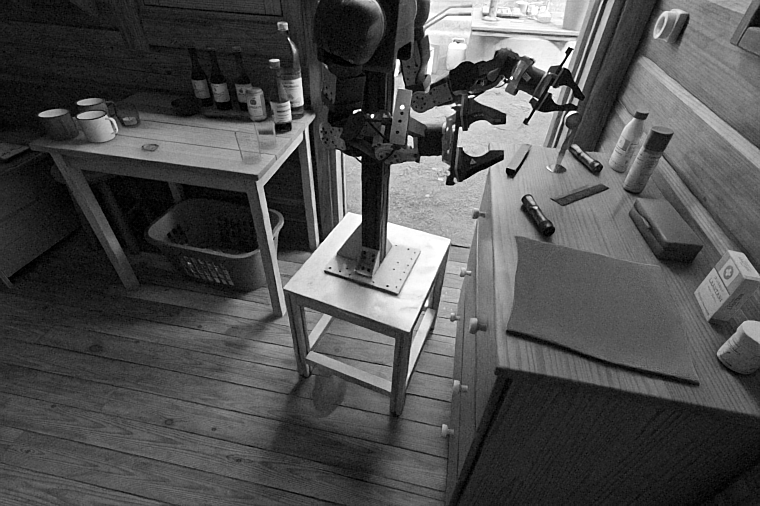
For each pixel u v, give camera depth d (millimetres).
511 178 1023
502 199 943
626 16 1223
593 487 769
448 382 1469
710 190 822
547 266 753
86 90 1802
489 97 3945
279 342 1588
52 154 1365
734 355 578
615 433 644
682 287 725
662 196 971
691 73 954
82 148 1304
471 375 928
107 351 1537
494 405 687
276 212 1834
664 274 751
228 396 1404
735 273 621
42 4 1596
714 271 671
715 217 803
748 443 590
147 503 1148
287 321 1672
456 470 948
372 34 701
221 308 1719
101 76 1743
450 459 1098
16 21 1680
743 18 772
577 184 1007
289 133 1447
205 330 1625
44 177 1847
